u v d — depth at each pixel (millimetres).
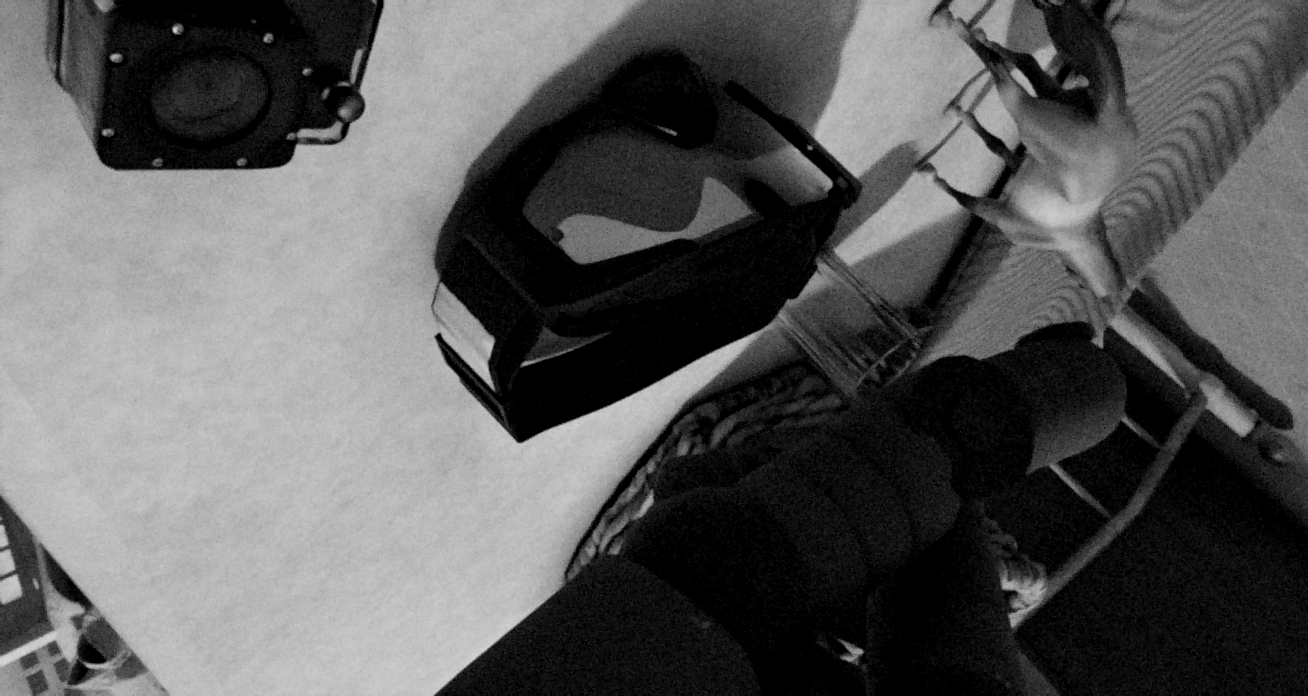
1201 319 1431
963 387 102
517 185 350
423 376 431
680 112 353
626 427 629
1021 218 541
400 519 517
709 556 84
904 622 97
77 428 317
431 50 300
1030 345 115
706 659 78
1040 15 574
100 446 330
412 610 619
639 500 679
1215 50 795
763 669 84
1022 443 102
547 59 338
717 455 146
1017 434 102
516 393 456
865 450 97
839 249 643
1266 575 1339
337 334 369
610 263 326
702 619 80
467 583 647
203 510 395
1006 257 844
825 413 712
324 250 331
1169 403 1534
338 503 462
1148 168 940
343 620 561
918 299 848
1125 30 618
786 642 84
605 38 348
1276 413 1392
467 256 348
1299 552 1377
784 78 442
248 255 310
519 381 466
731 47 398
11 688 1236
